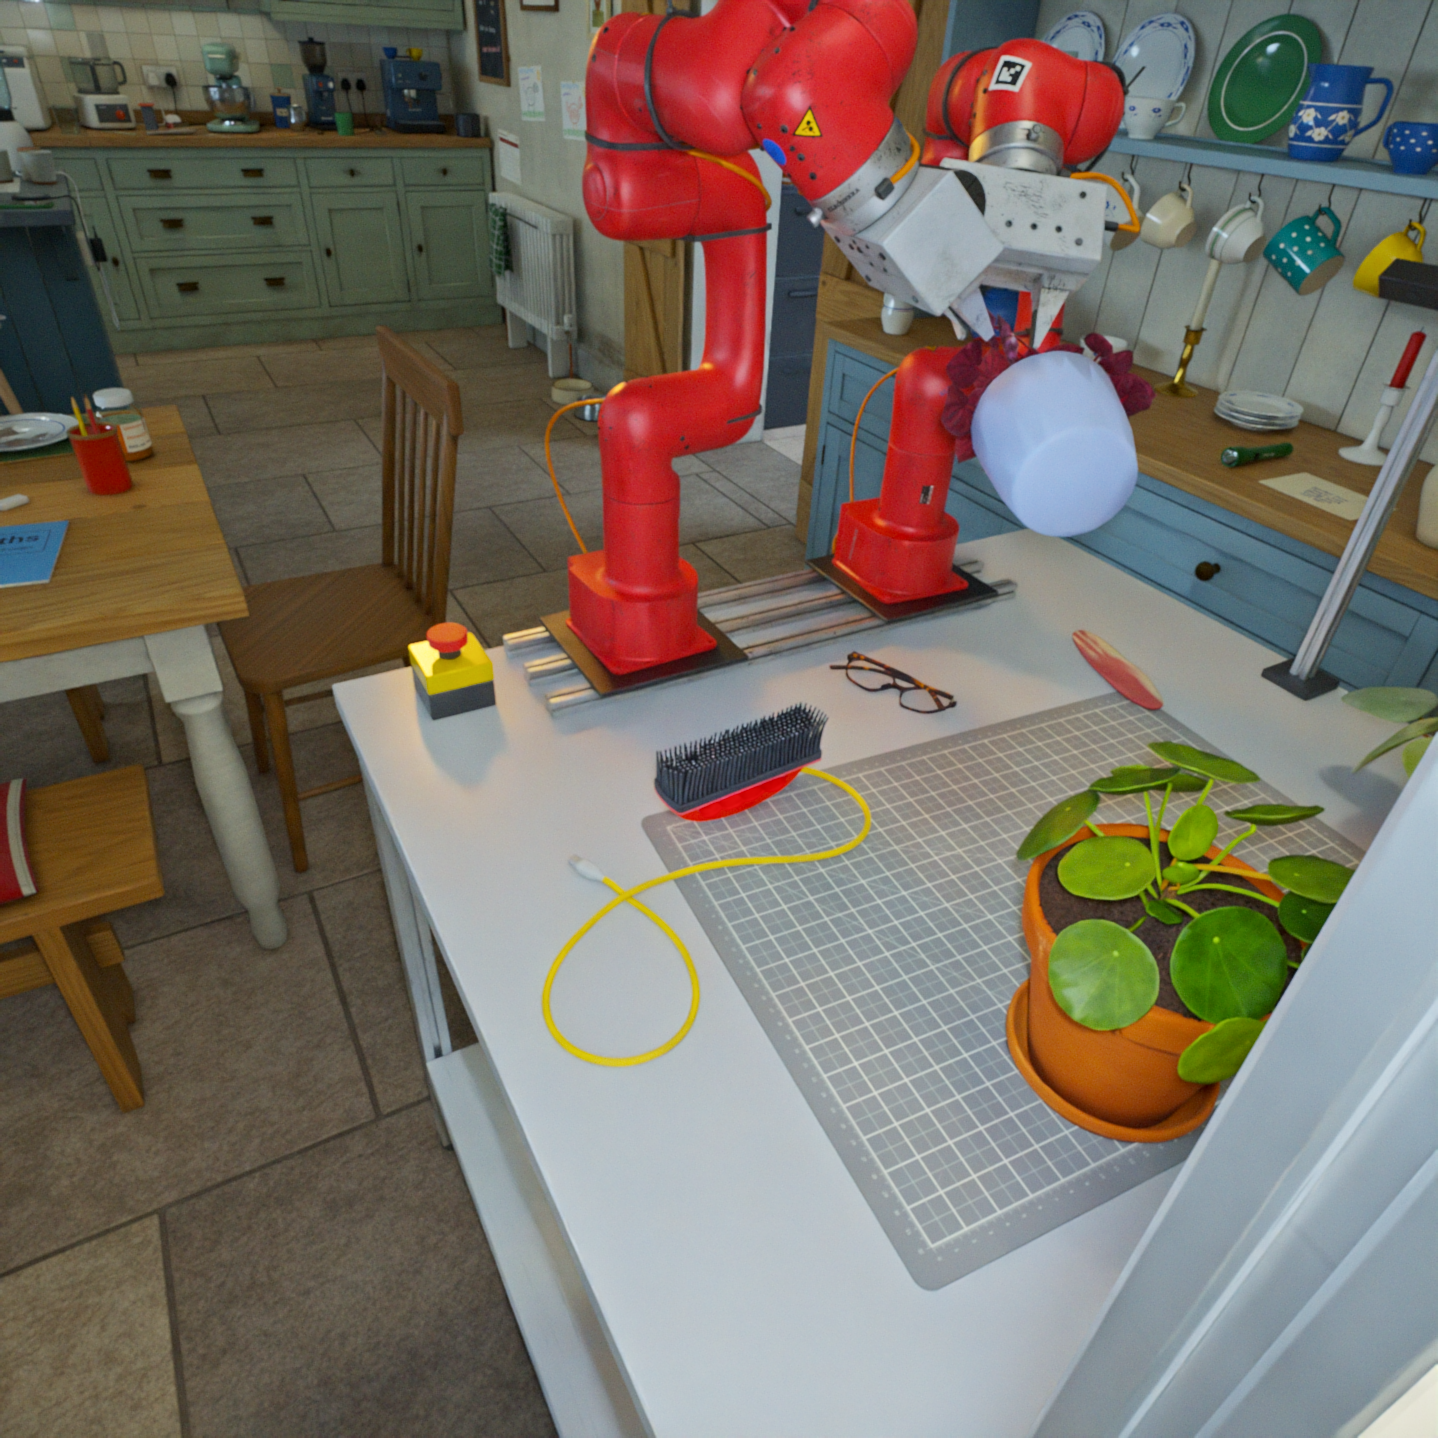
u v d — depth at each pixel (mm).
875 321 2323
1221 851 645
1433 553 1357
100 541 1478
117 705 2407
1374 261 1460
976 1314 554
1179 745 643
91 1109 1530
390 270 5166
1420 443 968
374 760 938
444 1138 1475
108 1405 1210
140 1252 1359
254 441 3907
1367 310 1694
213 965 1771
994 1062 690
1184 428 1763
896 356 2103
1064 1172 624
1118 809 928
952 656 1151
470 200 5172
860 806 913
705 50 685
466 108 5291
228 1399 1221
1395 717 892
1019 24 2096
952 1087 671
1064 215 798
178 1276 1336
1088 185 801
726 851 854
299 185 4772
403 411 1890
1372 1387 110
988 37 2077
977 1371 531
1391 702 909
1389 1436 110
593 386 4516
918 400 1095
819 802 915
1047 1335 547
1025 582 1320
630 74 746
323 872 1975
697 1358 529
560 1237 1176
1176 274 1982
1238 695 1111
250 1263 1355
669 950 763
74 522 1527
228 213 4689
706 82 686
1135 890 544
